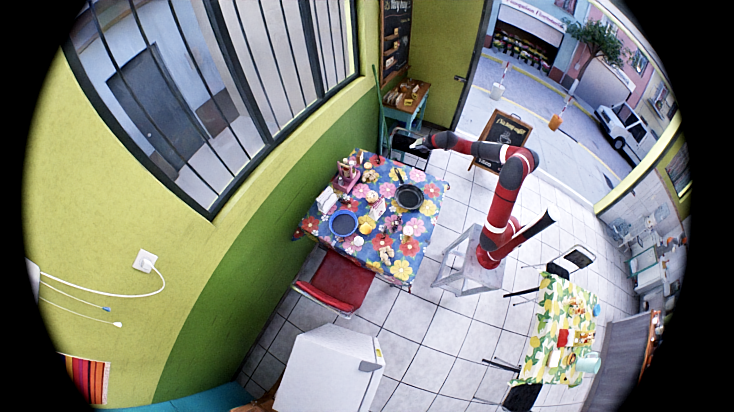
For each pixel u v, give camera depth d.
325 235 1.160
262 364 1.272
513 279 1.536
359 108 1.501
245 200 0.831
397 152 2.516
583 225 1.684
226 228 0.771
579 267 0.917
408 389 1.131
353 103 1.379
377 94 1.698
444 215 1.995
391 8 1.084
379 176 1.373
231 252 0.845
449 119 2.512
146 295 0.388
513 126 1.620
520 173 0.527
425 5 1.362
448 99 2.267
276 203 1.061
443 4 1.258
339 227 1.178
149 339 0.389
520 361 1.054
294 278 1.655
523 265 1.592
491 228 0.710
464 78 1.874
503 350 1.173
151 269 0.430
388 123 2.399
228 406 0.749
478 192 2.123
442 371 1.185
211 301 0.775
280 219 1.156
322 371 0.677
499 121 1.686
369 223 1.186
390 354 1.329
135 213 0.348
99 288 0.200
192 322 0.656
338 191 1.324
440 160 2.414
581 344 0.462
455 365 1.196
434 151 2.505
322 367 0.688
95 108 0.141
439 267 1.709
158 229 0.446
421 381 1.160
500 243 0.740
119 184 0.276
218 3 0.308
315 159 1.253
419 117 2.770
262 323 1.378
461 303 1.502
